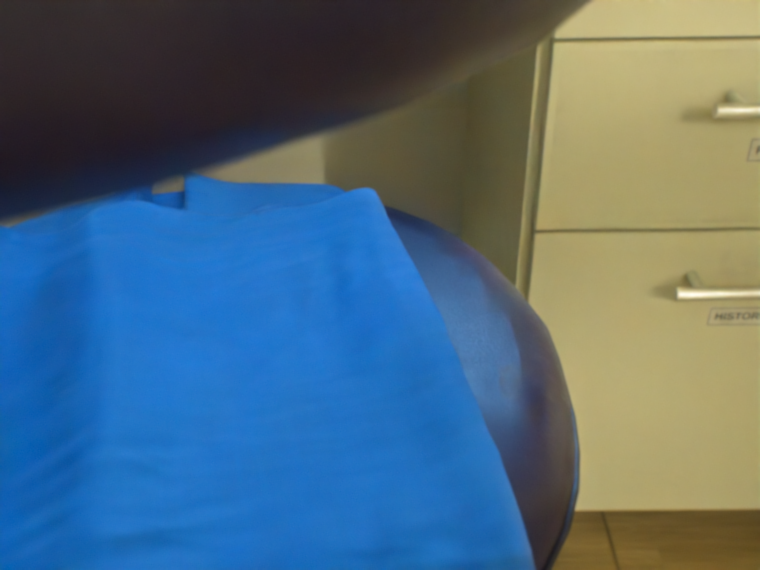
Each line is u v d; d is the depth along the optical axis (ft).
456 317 1.274
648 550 3.142
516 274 2.577
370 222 1.402
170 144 0.346
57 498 0.895
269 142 0.398
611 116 2.225
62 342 1.128
